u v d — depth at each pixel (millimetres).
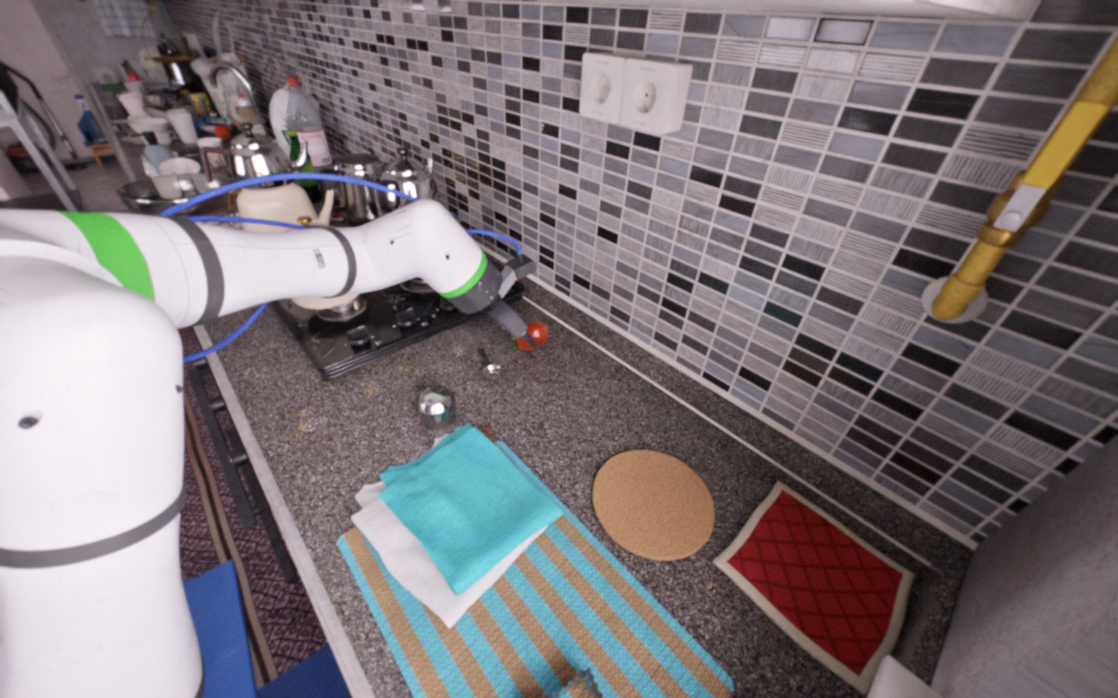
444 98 1029
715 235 648
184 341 2273
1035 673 323
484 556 525
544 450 706
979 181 420
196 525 1494
